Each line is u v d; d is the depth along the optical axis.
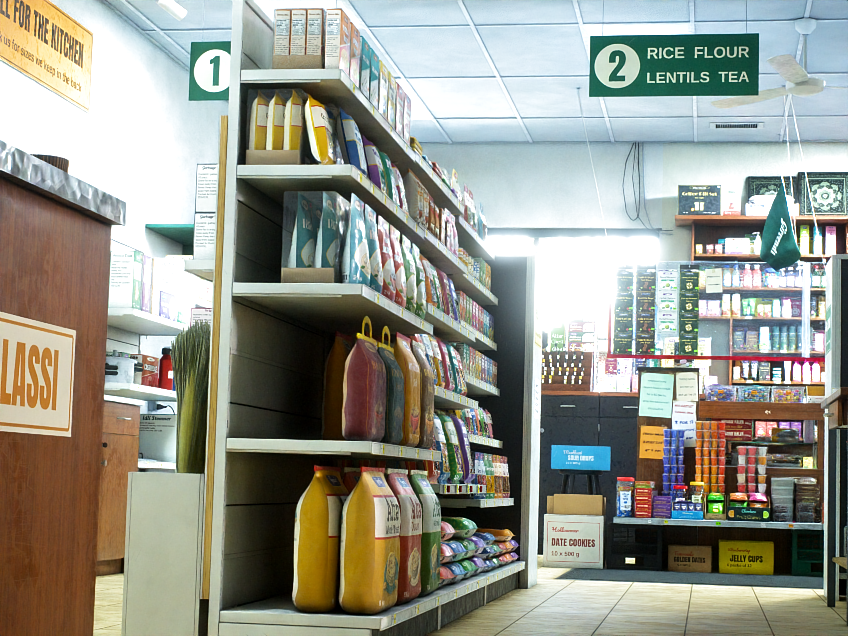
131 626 4.690
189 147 10.893
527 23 9.526
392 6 9.260
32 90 8.364
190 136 10.910
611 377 12.193
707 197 12.247
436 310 6.054
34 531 2.278
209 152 11.328
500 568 7.410
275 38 4.797
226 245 4.738
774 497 10.238
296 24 4.790
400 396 5.091
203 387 4.907
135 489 4.725
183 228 10.062
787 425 12.124
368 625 4.574
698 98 11.236
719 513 10.178
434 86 11.102
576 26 9.559
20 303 2.221
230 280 4.727
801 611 7.148
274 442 4.664
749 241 12.441
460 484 6.266
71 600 2.414
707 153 12.600
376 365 4.710
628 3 9.071
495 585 7.325
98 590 7.188
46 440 2.315
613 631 5.891
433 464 5.870
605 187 12.701
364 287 4.685
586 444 12.157
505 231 12.846
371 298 4.784
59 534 2.366
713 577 9.603
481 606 6.902
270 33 5.133
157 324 9.231
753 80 8.084
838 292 8.038
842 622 6.604
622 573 9.756
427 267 6.181
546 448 12.201
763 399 10.618
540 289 8.559
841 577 7.944
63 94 8.742
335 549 4.658
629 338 10.809
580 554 10.319
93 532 2.497
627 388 12.167
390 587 4.736
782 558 10.440
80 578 2.448
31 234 2.254
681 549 10.302
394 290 5.166
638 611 6.876
